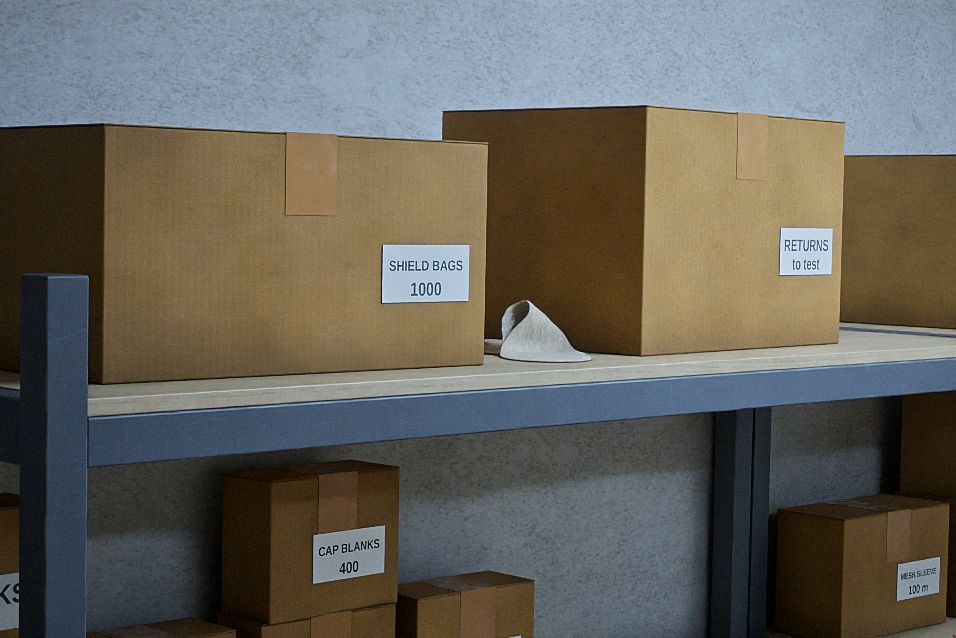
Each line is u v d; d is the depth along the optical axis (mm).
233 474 1815
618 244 1767
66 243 1409
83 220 1392
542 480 2171
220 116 1842
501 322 1865
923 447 2560
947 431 2535
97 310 1381
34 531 1268
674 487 2328
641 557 2294
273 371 1478
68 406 1266
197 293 1428
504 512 2132
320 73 1922
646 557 2300
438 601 1935
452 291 1592
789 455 2481
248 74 1862
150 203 1398
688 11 2300
